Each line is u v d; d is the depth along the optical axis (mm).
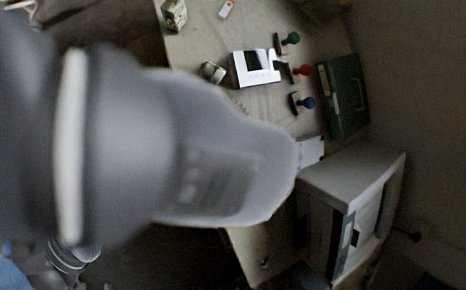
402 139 450
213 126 65
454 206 244
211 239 1314
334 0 369
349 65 446
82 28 807
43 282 93
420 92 341
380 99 500
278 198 102
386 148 455
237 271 1462
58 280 112
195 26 364
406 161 447
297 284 558
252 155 77
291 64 434
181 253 1253
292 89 464
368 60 491
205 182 67
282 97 458
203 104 64
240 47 404
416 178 410
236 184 77
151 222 1145
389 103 469
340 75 437
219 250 1355
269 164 86
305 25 450
